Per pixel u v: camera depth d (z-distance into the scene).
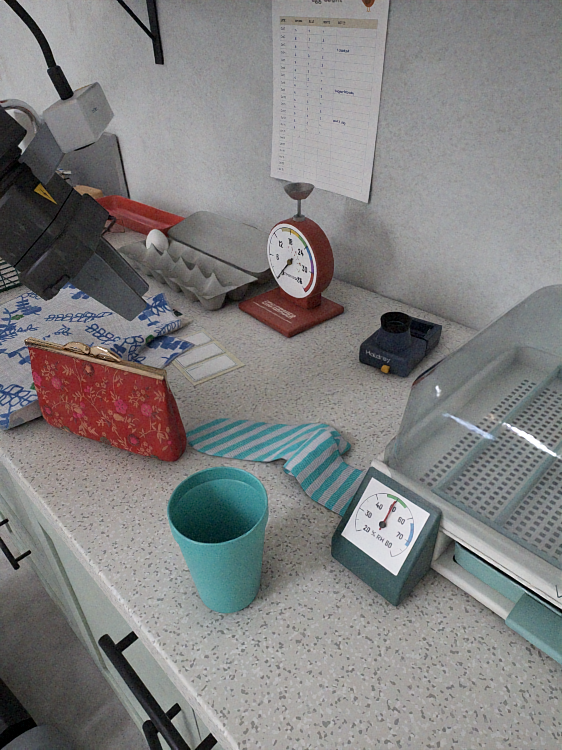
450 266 0.778
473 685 0.384
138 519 0.517
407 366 0.681
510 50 0.608
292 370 0.717
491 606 0.419
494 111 0.646
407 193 0.778
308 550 0.481
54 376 0.586
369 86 0.749
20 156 0.364
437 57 0.668
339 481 0.544
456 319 0.810
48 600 1.448
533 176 0.645
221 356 0.747
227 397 0.672
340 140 0.822
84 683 1.269
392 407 0.644
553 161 0.623
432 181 0.742
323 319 0.816
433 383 0.681
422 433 0.491
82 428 0.601
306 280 0.795
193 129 1.070
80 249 0.367
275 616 0.431
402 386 0.678
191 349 0.768
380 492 0.441
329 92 0.800
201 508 0.437
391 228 0.824
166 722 0.469
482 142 0.671
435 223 0.766
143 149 1.231
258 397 0.670
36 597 1.457
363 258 0.891
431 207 0.760
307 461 0.538
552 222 0.652
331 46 0.766
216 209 1.127
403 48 0.694
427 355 0.735
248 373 0.714
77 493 0.548
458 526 0.406
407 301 0.863
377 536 0.433
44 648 1.342
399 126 0.743
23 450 0.605
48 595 1.460
